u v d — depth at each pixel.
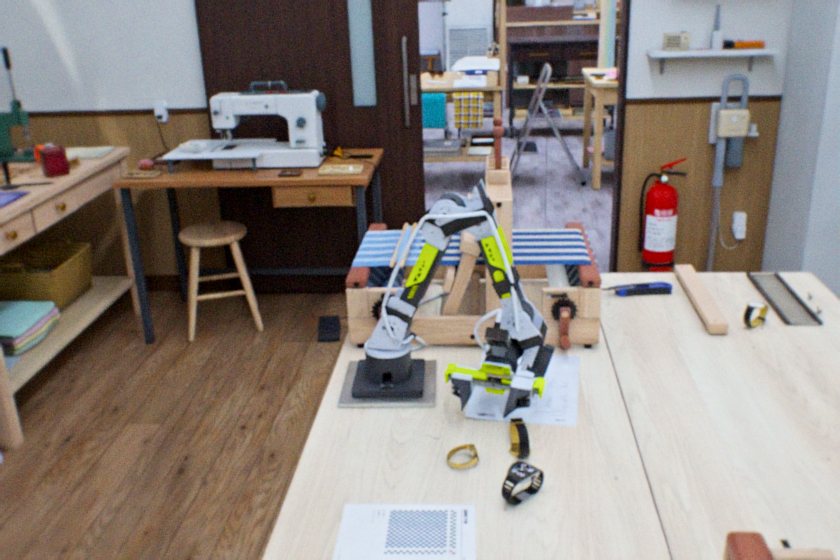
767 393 1.638
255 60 3.766
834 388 1.647
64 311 3.560
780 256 3.703
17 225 2.897
